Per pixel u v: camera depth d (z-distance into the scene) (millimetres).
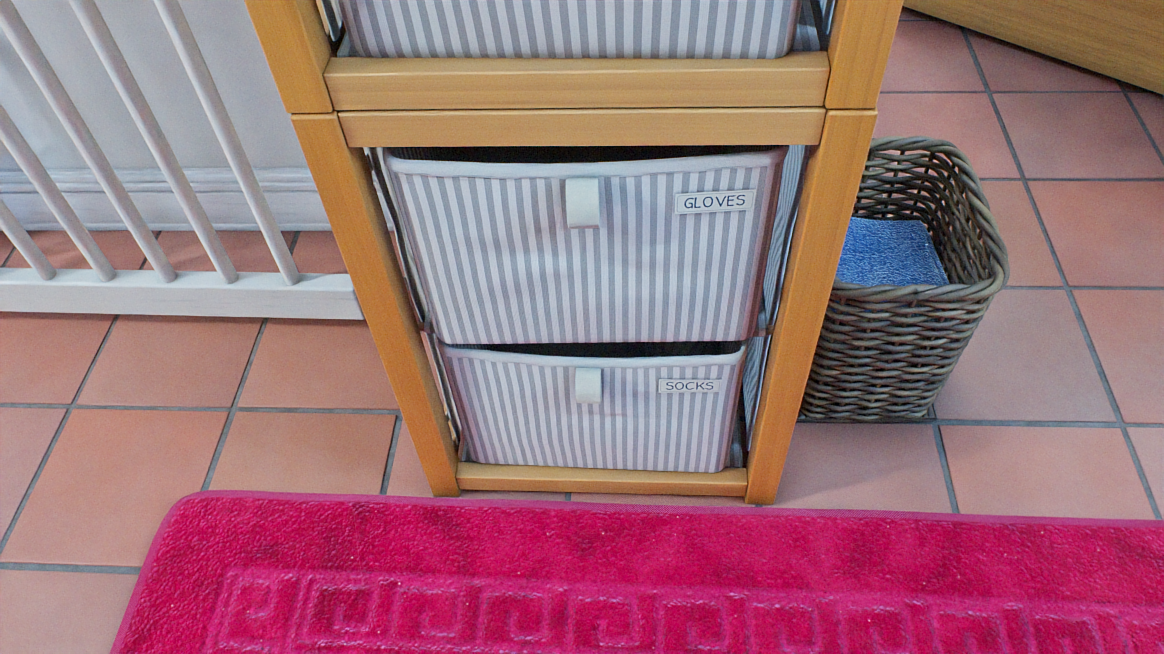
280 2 475
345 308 992
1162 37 1214
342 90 522
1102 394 958
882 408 924
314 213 1166
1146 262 1077
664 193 579
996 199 1160
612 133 534
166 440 983
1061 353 996
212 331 1083
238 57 996
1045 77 1322
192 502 921
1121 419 939
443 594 844
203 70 759
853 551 849
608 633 813
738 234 608
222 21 961
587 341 712
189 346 1069
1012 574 826
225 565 874
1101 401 952
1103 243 1100
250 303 997
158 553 886
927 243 896
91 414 1011
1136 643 782
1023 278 1070
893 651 790
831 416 937
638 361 731
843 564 841
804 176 584
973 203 832
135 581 876
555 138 540
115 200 887
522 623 823
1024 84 1314
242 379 1035
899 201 951
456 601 839
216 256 945
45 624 852
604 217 595
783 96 509
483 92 518
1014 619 801
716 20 480
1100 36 1268
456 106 527
